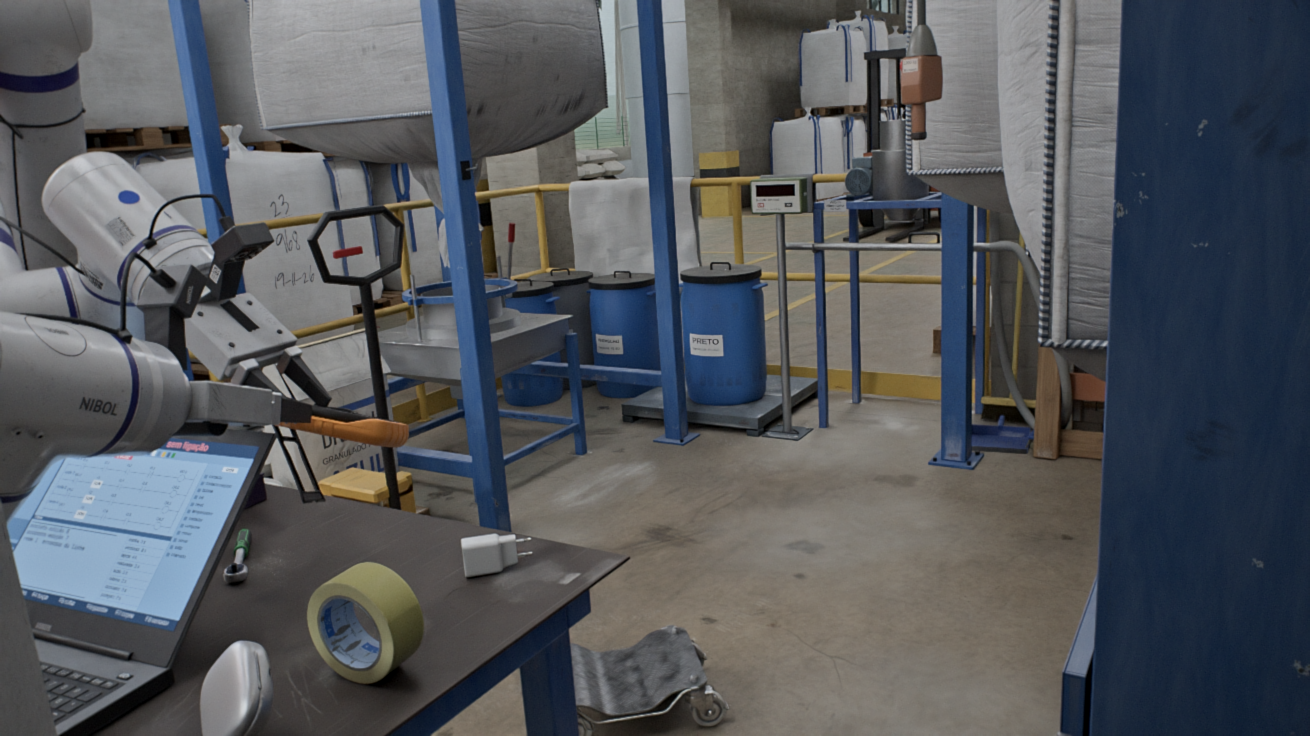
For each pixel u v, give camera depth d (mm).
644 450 4360
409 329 4022
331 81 3452
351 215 2696
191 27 3636
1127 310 661
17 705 513
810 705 2373
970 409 3912
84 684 973
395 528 1379
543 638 1130
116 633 1041
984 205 2576
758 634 2721
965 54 2369
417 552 1293
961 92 2404
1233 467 649
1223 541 663
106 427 714
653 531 3471
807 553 3210
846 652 2598
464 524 1377
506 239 5988
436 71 3040
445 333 3917
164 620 1027
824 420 4490
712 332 4554
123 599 1062
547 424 4856
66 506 1173
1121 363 671
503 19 3417
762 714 2350
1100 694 732
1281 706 668
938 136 2468
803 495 3711
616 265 5525
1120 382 674
